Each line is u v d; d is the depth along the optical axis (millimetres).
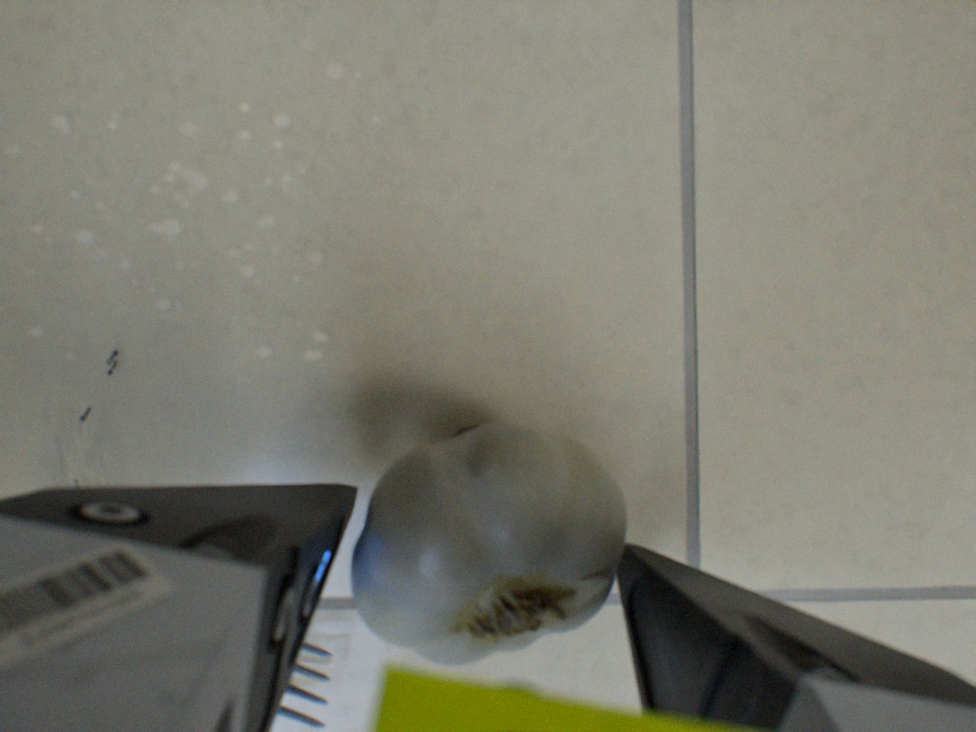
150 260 133
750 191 127
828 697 61
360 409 134
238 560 65
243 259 132
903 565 131
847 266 127
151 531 68
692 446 131
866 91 125
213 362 134
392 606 101
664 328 130
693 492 132
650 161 128
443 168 129
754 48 125
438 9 127
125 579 54
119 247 133
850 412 130
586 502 98
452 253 131
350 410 134
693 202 128
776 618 91
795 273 128
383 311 132
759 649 74
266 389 134
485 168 129
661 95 127
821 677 68
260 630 63
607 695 136
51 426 137
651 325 130
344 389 134
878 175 126
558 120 128
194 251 133
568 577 101
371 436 134
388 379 133
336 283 132
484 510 94
